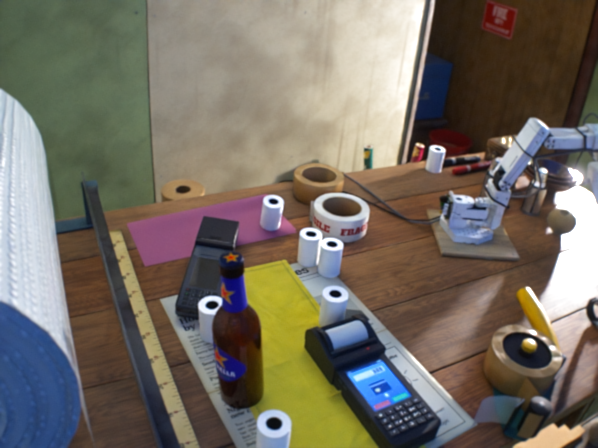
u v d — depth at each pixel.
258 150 1.751
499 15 2.711
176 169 1.650
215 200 1.116
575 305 0.913
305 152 1.841
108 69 1.390
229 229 0.954
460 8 2.965
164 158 1.611
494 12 2.737
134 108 1.484
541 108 2.598
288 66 1.638
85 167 1.506
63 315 0.481
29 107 1.339
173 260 0.930
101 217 0.871
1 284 0.383
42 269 0.472
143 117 1.511
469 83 3.035
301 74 1.673
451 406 0.704
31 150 0.665
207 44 1.483
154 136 1.558
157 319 0.801
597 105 2.290
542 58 2.523
